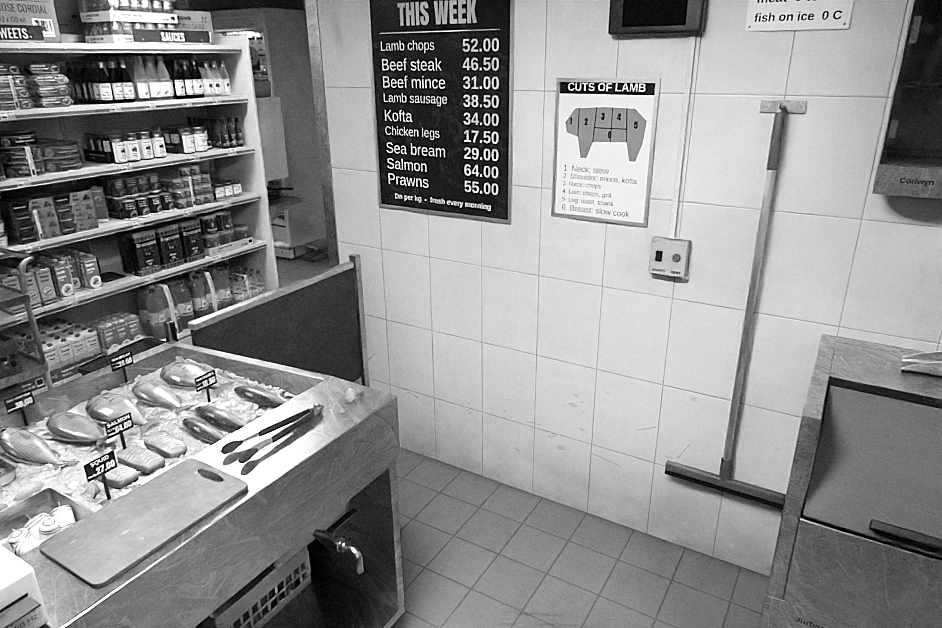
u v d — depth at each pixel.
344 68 2.606
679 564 2.405
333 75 2.646
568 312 2.428
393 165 2.625
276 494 1.431
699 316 2.174
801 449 1.530
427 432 3.016
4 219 3.272
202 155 4.030
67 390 1.927
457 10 2.270
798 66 1.804
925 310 1.832
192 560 1.261
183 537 1.252
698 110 1.974
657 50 1.980
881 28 1.684
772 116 1.876
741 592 2.277
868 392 1.648
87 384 1.976
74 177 3.401
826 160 1.841
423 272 2.728
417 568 2.398
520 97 2.257
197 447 1.738
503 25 2.201
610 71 2.072
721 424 2.255
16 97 3.123
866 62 1.722
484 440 2.848
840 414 1.622
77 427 1.761
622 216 2.196
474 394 2.795
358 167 2.730
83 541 1.229
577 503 2.692
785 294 2.011
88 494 1.540
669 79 1.988
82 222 3.497
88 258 3.561
